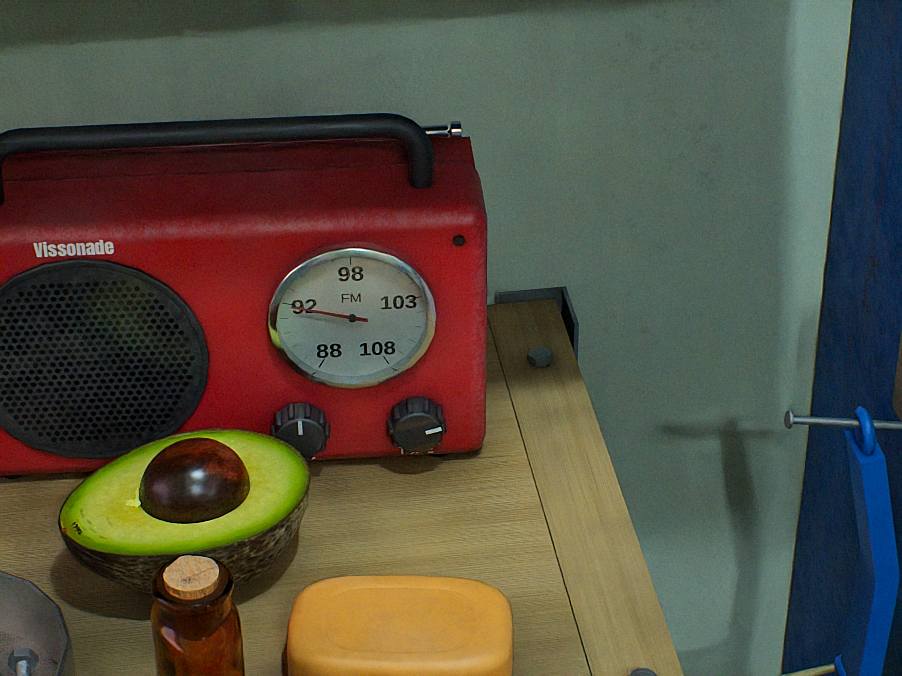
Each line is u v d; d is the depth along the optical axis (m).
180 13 0.954
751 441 1.134
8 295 0.874
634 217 1.047
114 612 0.865
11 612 0.843
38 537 0.903
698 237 1.059
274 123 0.867
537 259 1.052
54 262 0.868
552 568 0.886
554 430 0.962
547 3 0.978
